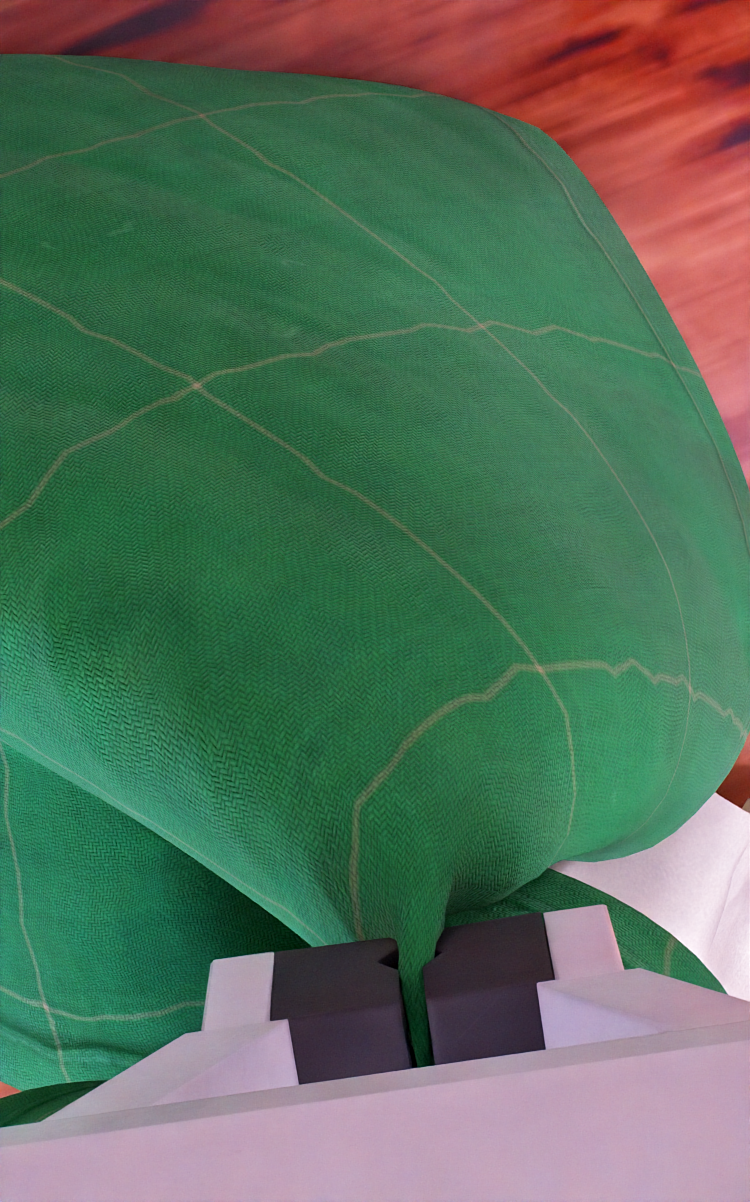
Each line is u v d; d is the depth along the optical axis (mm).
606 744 240
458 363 284
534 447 274
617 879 351
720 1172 138
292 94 335
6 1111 304
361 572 233
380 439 258
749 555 330
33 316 270
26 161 304
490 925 204
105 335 267
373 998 193
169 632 227
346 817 209
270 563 232
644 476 296
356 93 343
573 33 372
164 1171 148
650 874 349
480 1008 192
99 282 278
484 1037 192
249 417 255
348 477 248
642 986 186
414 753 211
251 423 254
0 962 343
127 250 286
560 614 244
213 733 220
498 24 369
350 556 235
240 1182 146
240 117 324
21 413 254
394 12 366
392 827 206
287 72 364
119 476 244
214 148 315
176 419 253
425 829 206
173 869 321
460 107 351
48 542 239
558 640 239
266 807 215
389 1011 192
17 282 276
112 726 228
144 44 359
